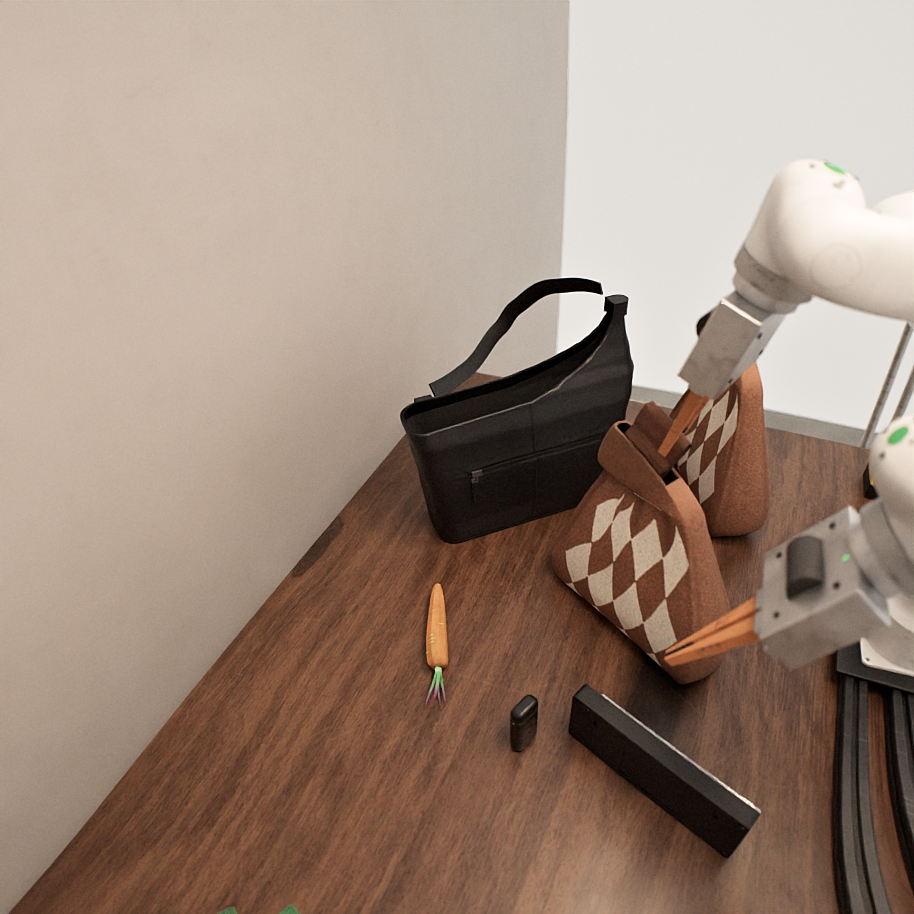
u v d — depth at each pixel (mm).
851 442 2401
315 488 1265
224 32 791
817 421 2516
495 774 757
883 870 641
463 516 1000
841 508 1054
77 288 703
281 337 1065
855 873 613
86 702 843
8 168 595
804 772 721
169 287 829
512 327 2168
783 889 629
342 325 1223
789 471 1135
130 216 744
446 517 997
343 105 1065
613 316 934
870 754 728
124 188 724
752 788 714
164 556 932
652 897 634
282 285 1037
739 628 539
